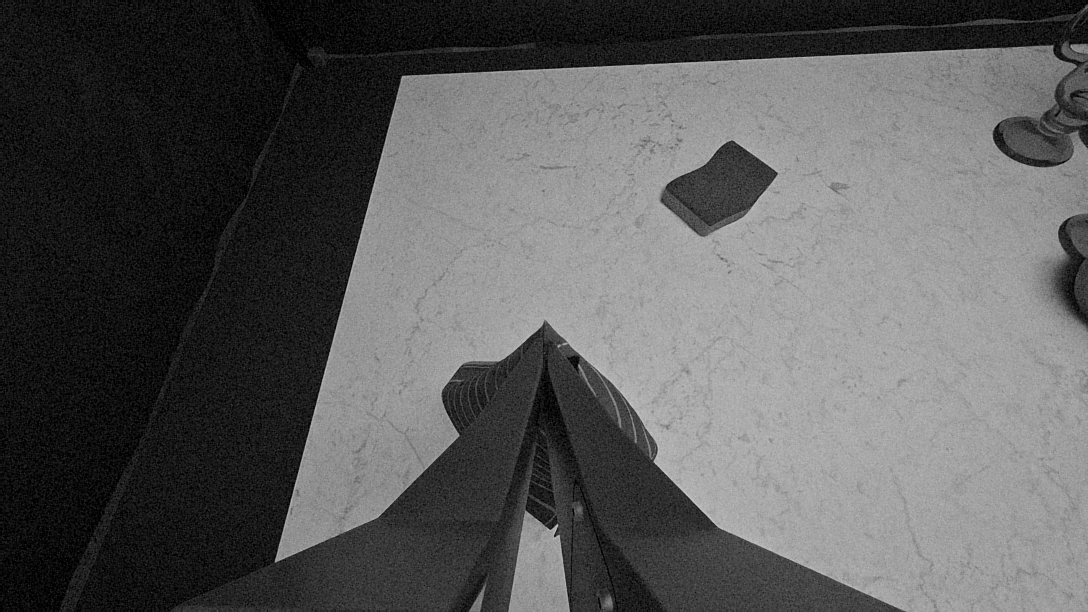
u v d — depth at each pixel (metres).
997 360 0.326
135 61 0.352
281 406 0.358
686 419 0.326
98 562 0.317
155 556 0.316
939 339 0.337
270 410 0.358
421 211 0.437
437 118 0.495
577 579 0.065
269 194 0.466
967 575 0.271
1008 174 0.398
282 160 0.487
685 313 0.364
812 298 0.360
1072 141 0.408
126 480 1.185
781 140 0.438
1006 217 0.379
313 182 0.468
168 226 0.384
